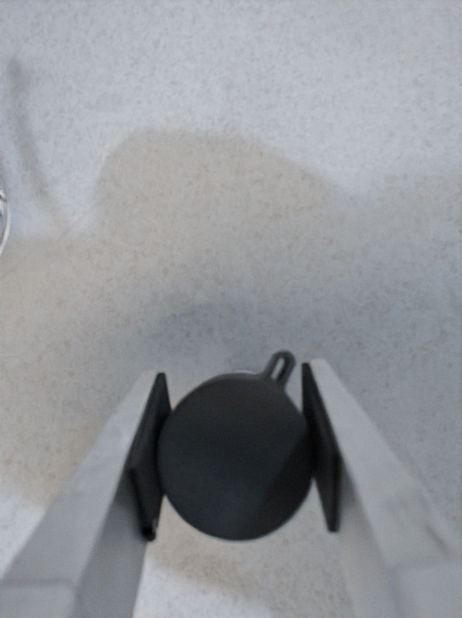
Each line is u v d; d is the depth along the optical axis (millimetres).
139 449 74
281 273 157
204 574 144
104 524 58
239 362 153
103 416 153
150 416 83
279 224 159
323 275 156
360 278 155
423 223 157
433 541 51
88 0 176
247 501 78
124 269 160
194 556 145
